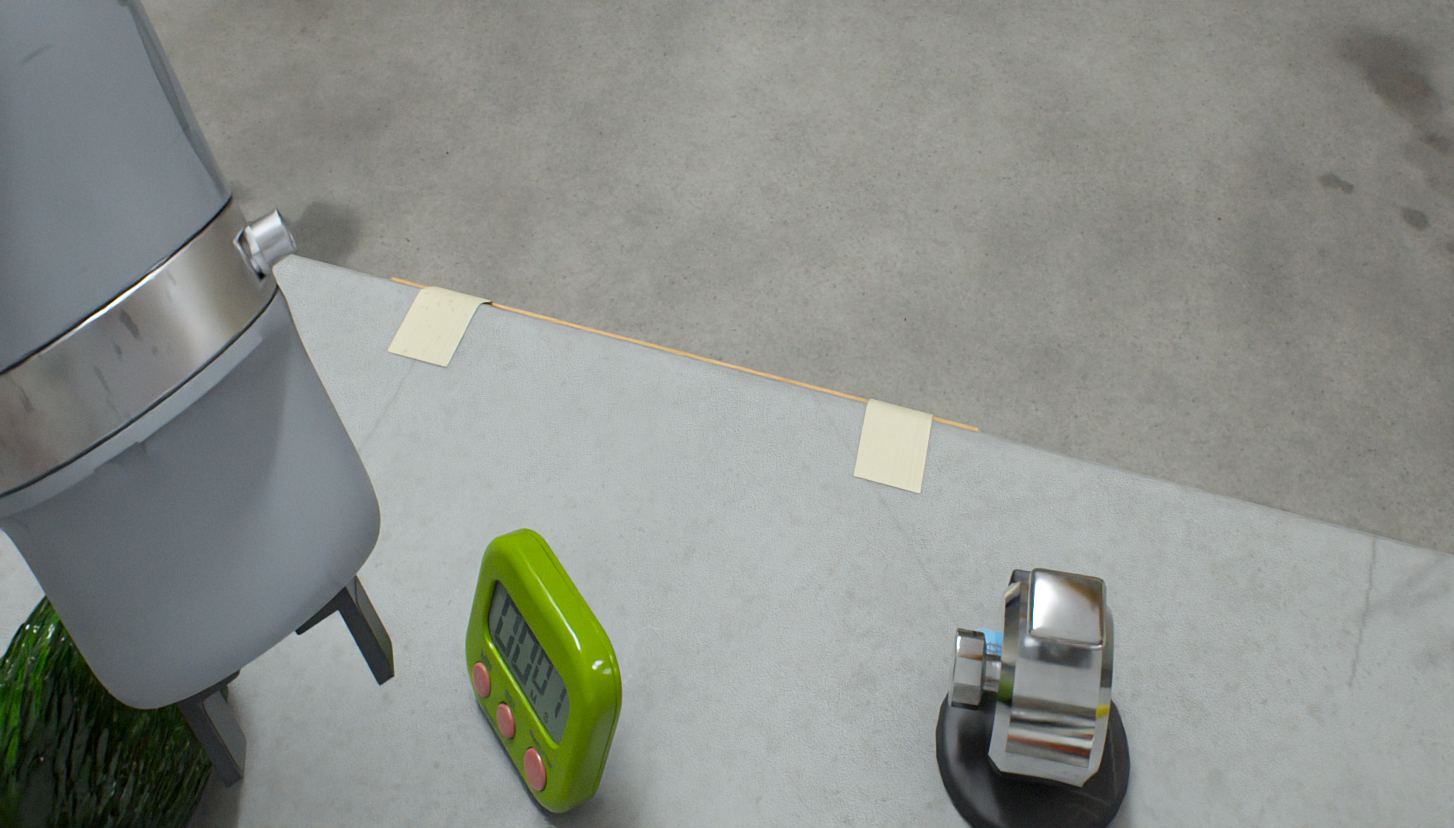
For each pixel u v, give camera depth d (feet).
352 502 1.198
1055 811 1.555
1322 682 1.670
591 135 5.727
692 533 1.768
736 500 1.793
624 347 1.919
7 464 1.060
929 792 1.596
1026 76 5.931
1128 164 5.673
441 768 1.604
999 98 5.861
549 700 1.520
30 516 1.101
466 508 1.783
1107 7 6.162
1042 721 1.459
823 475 1.814
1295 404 5.068
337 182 5.582
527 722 1.549
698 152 5.683
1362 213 5.551
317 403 1.187
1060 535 1.771
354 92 5.845
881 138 5.733
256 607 1.152
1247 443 4.978
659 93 5.856
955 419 5.019
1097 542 1.766
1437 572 1.748
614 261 5.383
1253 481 4.896
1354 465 4.935
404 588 1.723
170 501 1.116
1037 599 1.439
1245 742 1.630
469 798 1.586
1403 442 4.987
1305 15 6.152
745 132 5.743
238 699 1.645
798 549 1.757
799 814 1.581
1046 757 1.472
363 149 5.676
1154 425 5.014
